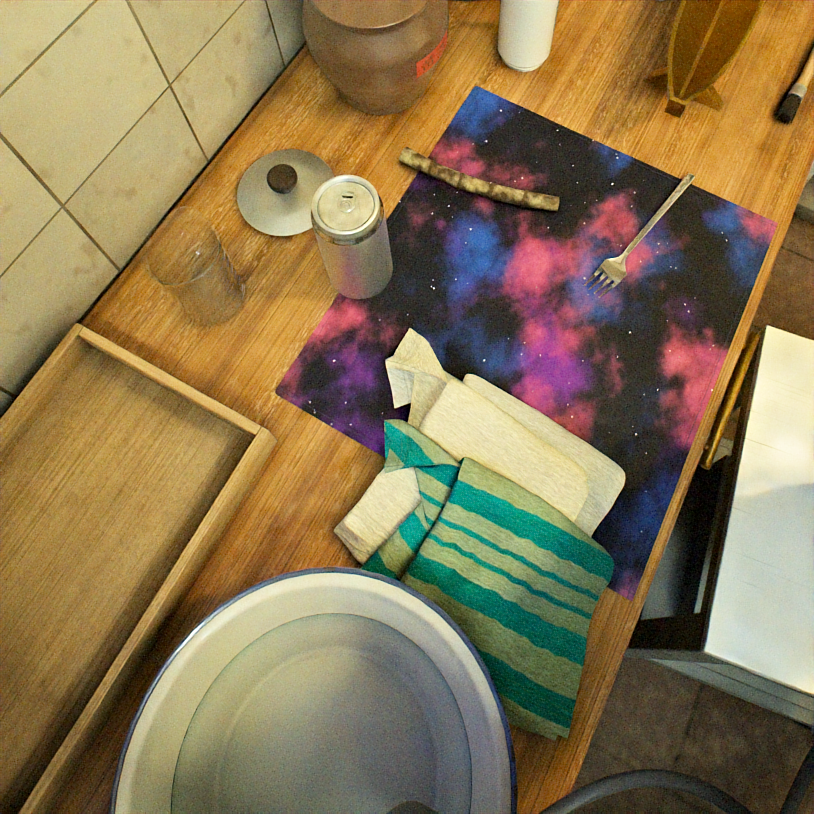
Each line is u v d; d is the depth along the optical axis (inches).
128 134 31.05
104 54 27.96
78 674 27.29
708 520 49.44
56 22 25.39
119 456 30.68
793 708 47.85
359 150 37.66
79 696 26.99
